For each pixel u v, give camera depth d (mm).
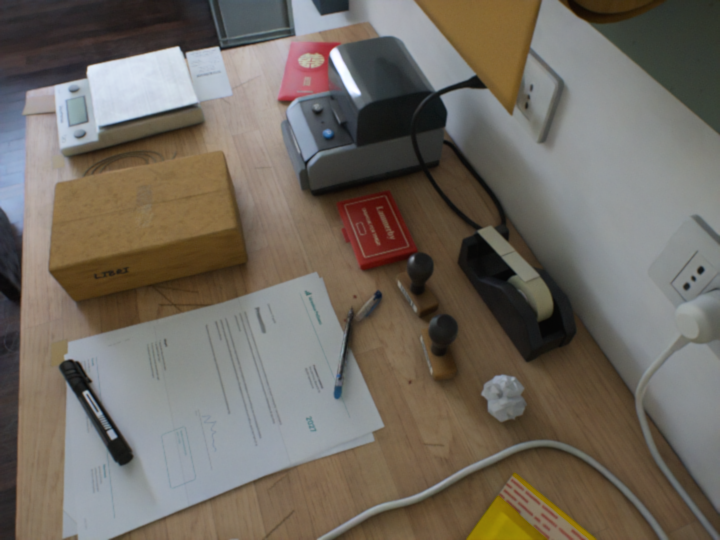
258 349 581
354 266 648
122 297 626
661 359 442
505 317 574
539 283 548
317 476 502
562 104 524
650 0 282
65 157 773
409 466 506
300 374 563
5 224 1822
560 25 494
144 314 611
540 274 569
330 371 564
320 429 528
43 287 636
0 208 1865
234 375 563
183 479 501
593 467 504
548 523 474
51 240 595
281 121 815
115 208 622
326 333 592
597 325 577
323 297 620
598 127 485
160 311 614
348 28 971
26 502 492
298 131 699
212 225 605
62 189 642
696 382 461
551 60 521
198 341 588
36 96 859
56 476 505
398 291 626
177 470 506
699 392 461
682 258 423
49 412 543
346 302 618
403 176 740
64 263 575
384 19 915
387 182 734
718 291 396
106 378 563
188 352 580
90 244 590
